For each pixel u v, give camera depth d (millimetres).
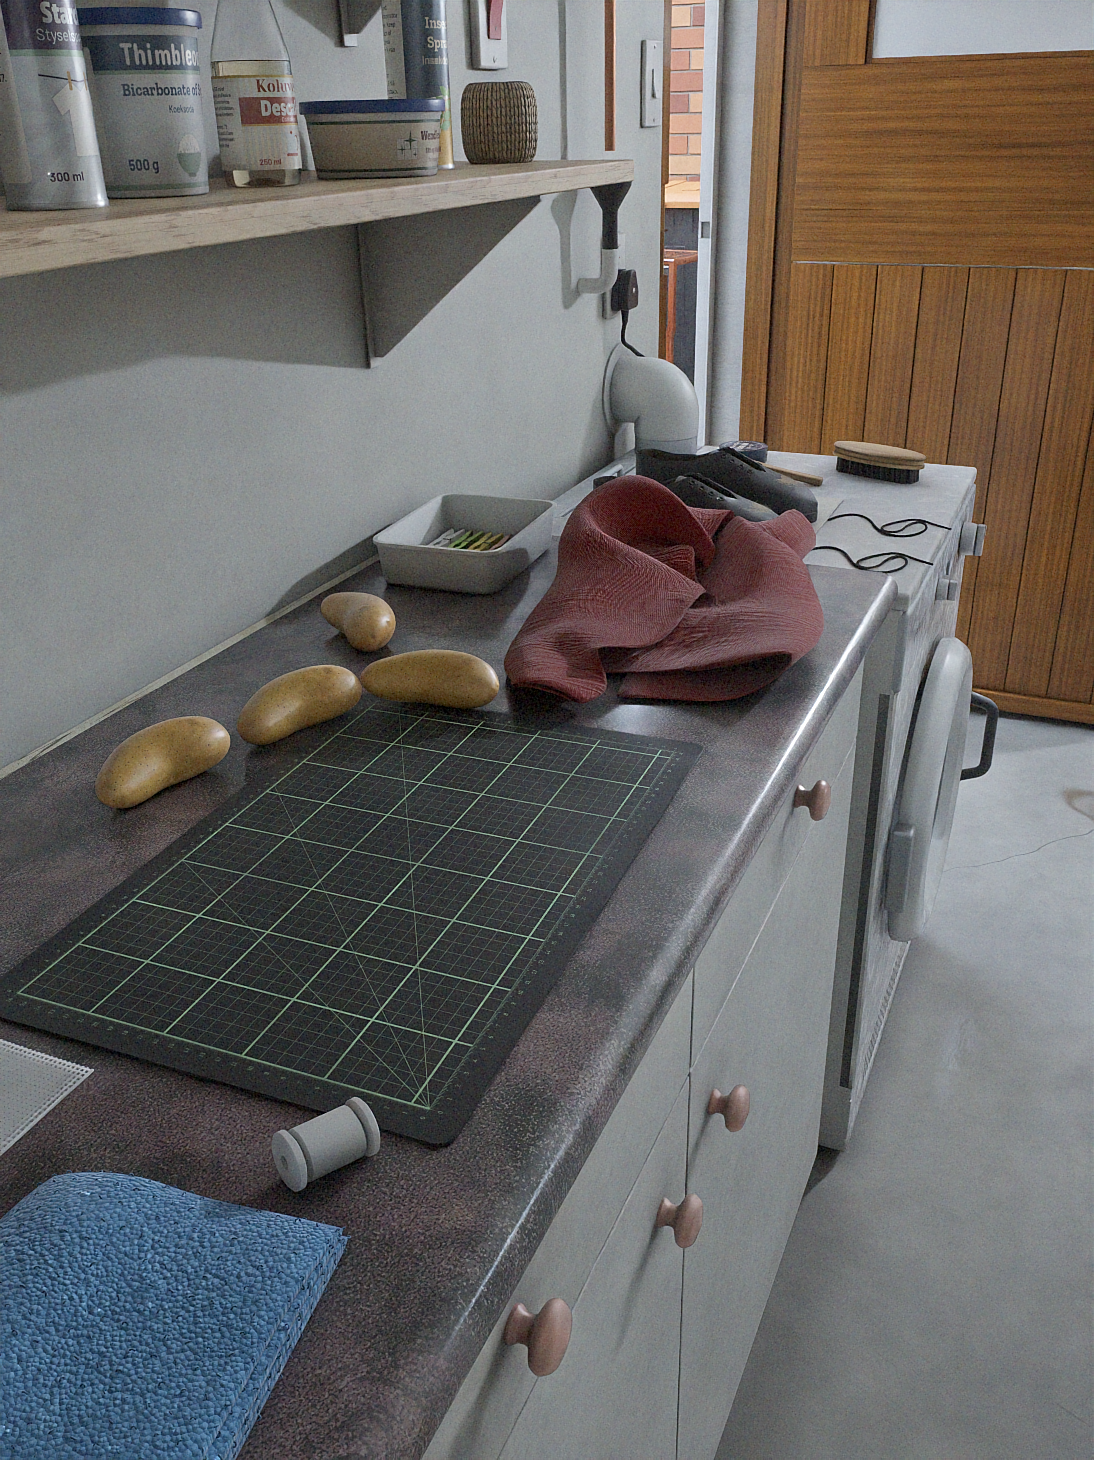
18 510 936
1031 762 2851
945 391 2818
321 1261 526
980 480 2866
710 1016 961
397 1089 635
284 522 1244
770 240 2873
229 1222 542
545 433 1781
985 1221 1684
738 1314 1308
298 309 1210
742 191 2903
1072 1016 2057
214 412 1121
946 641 1753
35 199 707
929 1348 1514
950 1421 1430
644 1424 978
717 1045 1001
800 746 990
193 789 931
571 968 727
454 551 1271
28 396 927
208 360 1103
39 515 955
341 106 957
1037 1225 1676
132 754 901
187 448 1096
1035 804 2680
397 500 1437
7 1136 613
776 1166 1383
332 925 765
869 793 1533
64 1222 531
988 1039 2011
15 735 968
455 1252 547
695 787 917
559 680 1035
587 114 1739
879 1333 1534
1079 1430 1417
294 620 1241
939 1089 1912
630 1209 833
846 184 2727
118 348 1002
